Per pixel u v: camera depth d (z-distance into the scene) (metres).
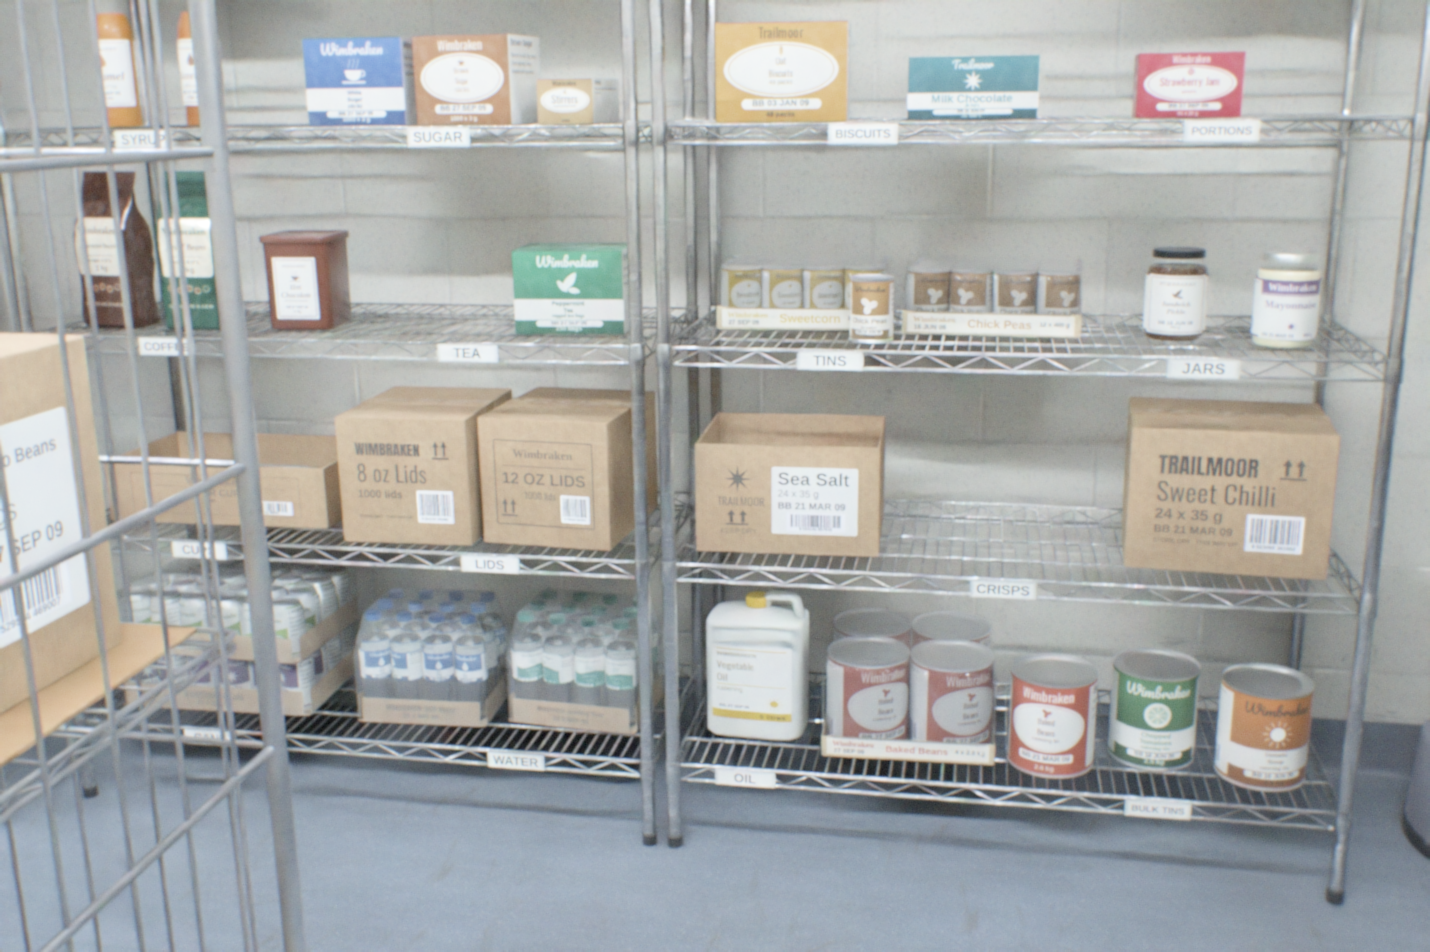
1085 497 2.898
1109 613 2.950
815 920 2.437
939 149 2.778
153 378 3.222
